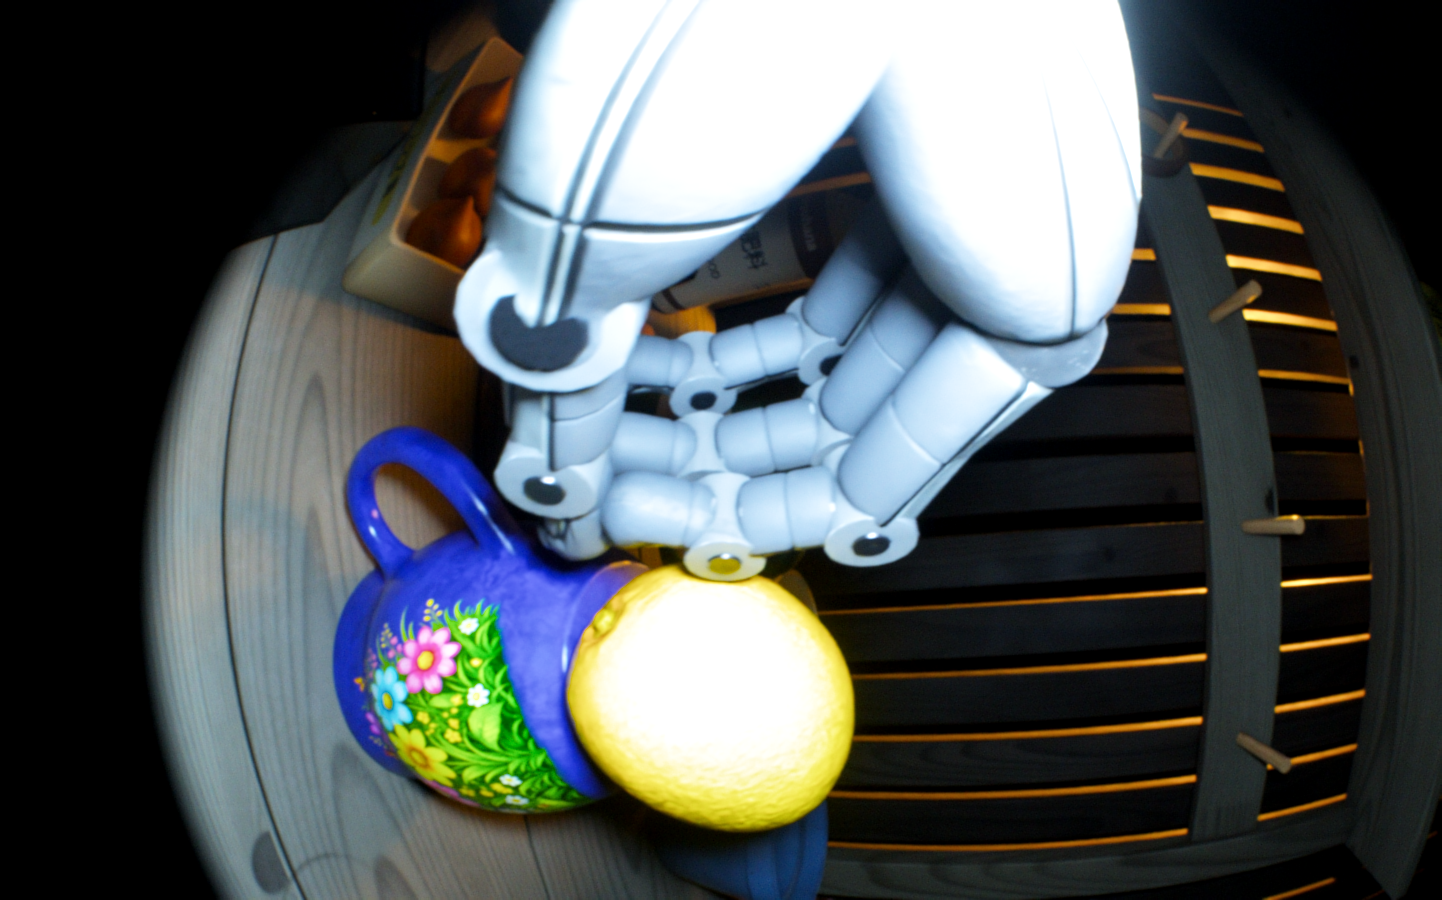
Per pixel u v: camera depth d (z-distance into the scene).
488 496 0.133
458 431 0.217
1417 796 0.218
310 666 0.139
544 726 0.126
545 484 0.082
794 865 0.386
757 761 0.109
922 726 2.300
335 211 0.120
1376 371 0.268
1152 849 0.389
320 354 0.136
